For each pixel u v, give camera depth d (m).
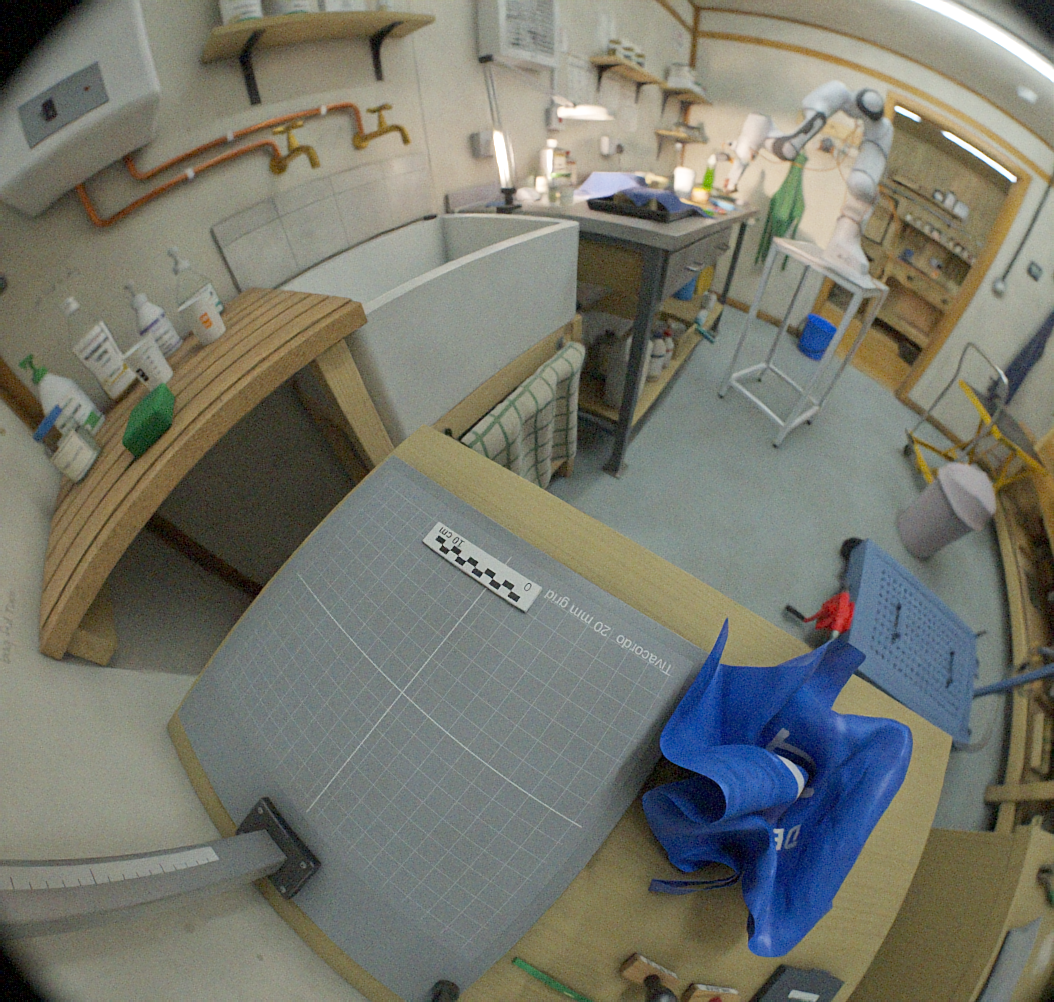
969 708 0.563
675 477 1.342
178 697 0.274
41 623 0.099
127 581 0.312
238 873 0.101
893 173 1.317
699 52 0.818
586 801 0.205
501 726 0.238
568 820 0.198
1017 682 0.408
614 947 0.145
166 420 0.214
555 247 0.578
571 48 0.545
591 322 1.538
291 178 0.399
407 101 0.439
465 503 0.345
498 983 0.124
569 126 0.844
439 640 0.274
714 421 1.519
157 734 0.194
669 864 0.186
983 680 0.720
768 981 0.095
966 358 1.156
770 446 1.442
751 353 1.887
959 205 0.966
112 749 0.121
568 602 0.291
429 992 0.103
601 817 0.198
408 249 0.713
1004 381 0.589
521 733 0.235
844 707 0.239
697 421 1.516
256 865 0.120
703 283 2.012
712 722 0.248
